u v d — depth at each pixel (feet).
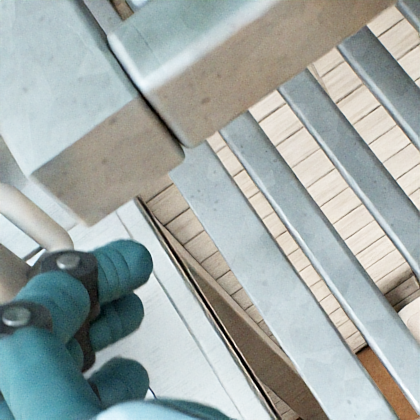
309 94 2.147
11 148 0.789
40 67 0.803
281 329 2.005
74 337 0.784
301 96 2.152
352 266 2.002
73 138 0.773
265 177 2.119
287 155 3.543
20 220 2.300
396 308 4.958
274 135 3.419
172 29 0.775
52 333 0.683
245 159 2.147
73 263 0.748
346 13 0.811
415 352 1.912
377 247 4.382
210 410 0.576
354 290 1.985
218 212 2.126
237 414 2.522
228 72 0.796
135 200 2.785
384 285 4.699
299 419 5.411
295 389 4.578
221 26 0.764
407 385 1.898
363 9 0.817
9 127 0.794
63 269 0.744
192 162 2.181
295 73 0.837
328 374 1.948
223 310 3.719
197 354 2.603
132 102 0.770
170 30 0.776
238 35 0.770
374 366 5.050
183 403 0.577
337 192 3.886
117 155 0.808
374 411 1.900
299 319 2.000
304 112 2.138
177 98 0.791
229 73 0.798
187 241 3.648
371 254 4.405
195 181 2.165
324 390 1.941
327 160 3.687
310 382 1.954
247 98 0.832
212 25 0.765
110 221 2.801
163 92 0.778
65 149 0.774
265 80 0.825
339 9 0.803
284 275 2.038
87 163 0.798
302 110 2.141
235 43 0.775
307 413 4.863
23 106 0.796
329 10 0.798
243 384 2.527
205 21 0.768
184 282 2.662
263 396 2.531
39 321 0.686
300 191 2.086
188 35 0.769
